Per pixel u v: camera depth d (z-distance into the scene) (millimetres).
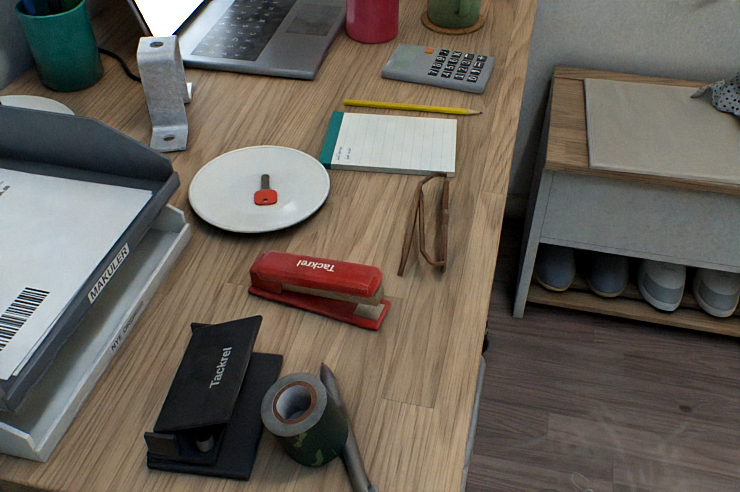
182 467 496
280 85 903
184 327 601
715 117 1371
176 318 609
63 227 594
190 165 775
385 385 557
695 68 1489
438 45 986
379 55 964
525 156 1731
